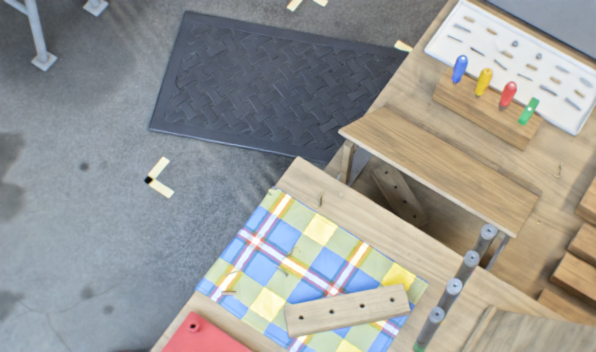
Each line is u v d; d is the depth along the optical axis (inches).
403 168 78.46
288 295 71.45
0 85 112.10
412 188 88.21
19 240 103.51
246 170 108.08
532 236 86.41
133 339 98.99
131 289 101.40
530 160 89.88
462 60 85.56
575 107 92.48
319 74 113.80
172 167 107.98
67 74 113.04
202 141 109.57
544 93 93.09
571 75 94.11
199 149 109.10
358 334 70.26
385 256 73.07
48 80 112.60
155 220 105.02
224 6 118.07
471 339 69.71
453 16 96.86
